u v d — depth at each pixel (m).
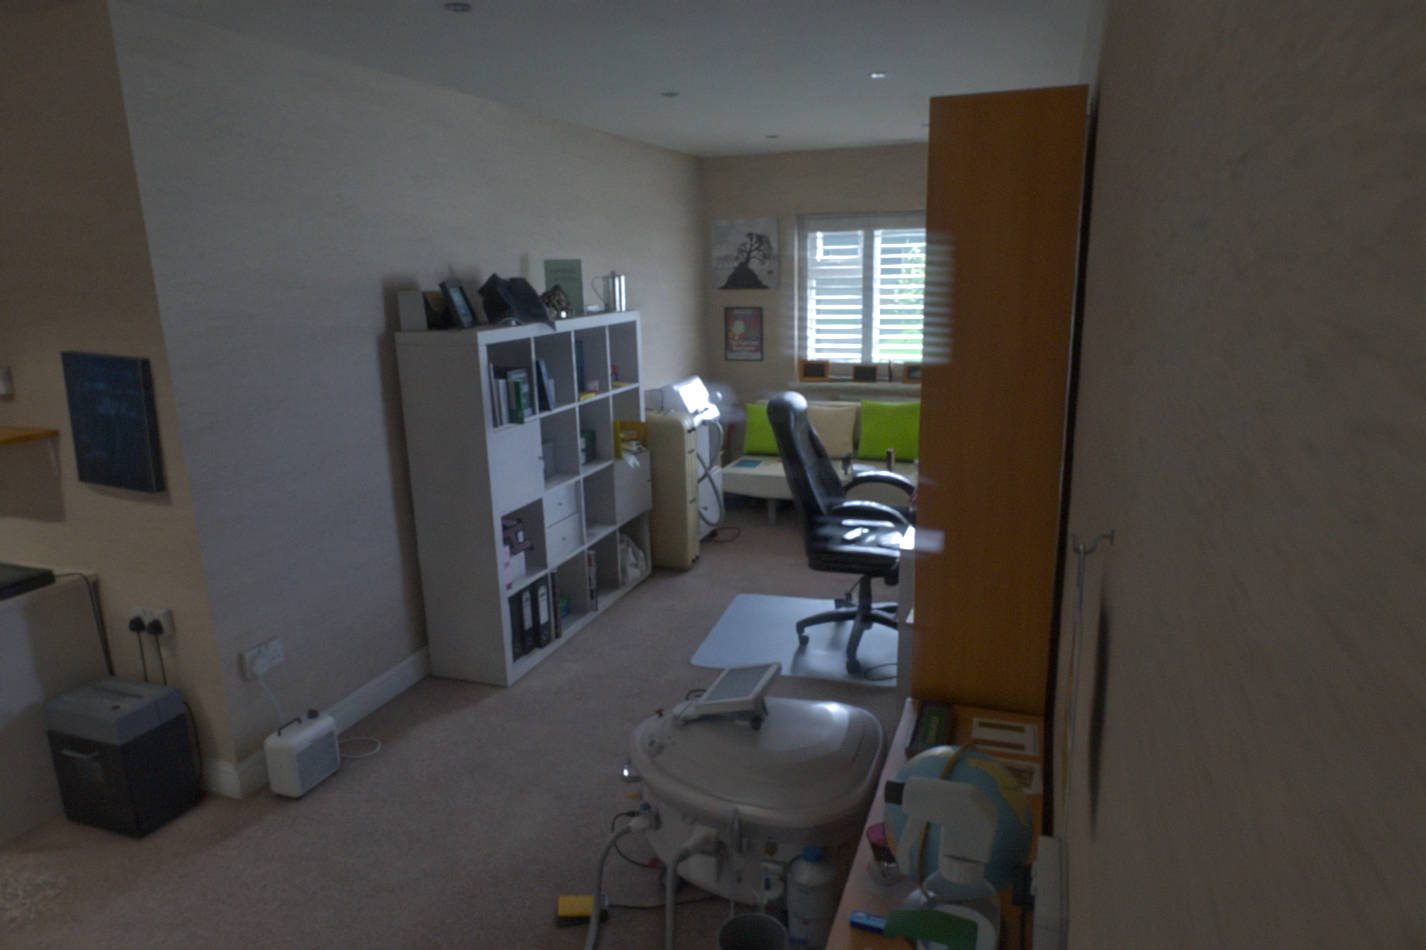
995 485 1.788
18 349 2.916
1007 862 1.146
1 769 2.799
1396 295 0.170
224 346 2.877
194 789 2.990
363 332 3.459
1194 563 0.364
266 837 2.822
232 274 2.889
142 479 2.795
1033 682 1.855
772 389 6.865
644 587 4.917
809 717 2.481
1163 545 0.454
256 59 2.923
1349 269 0.197
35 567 2.942
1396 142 0.174
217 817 2.932
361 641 3.553
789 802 2.205
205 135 2.766
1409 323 0.163
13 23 2.595
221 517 2.906
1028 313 1.692
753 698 2.391
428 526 3.736
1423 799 0.145
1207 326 0.369
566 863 2.665
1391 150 0.177
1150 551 0.503
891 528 4.122
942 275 1.730
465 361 3.481
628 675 3.872
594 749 3.288
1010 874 1.157
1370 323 0.182
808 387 6.750
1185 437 0.407
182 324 2.732
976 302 1.720
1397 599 0.160
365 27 2.833
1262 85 0.295
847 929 1.278
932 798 0.597
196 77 2.725
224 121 2.826
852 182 6.303
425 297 3.646
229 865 2.693
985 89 4.172
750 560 5.315
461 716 3.554
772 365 6.820
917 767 1.219
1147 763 0.460
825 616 4.076
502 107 4.227
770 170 6.481
